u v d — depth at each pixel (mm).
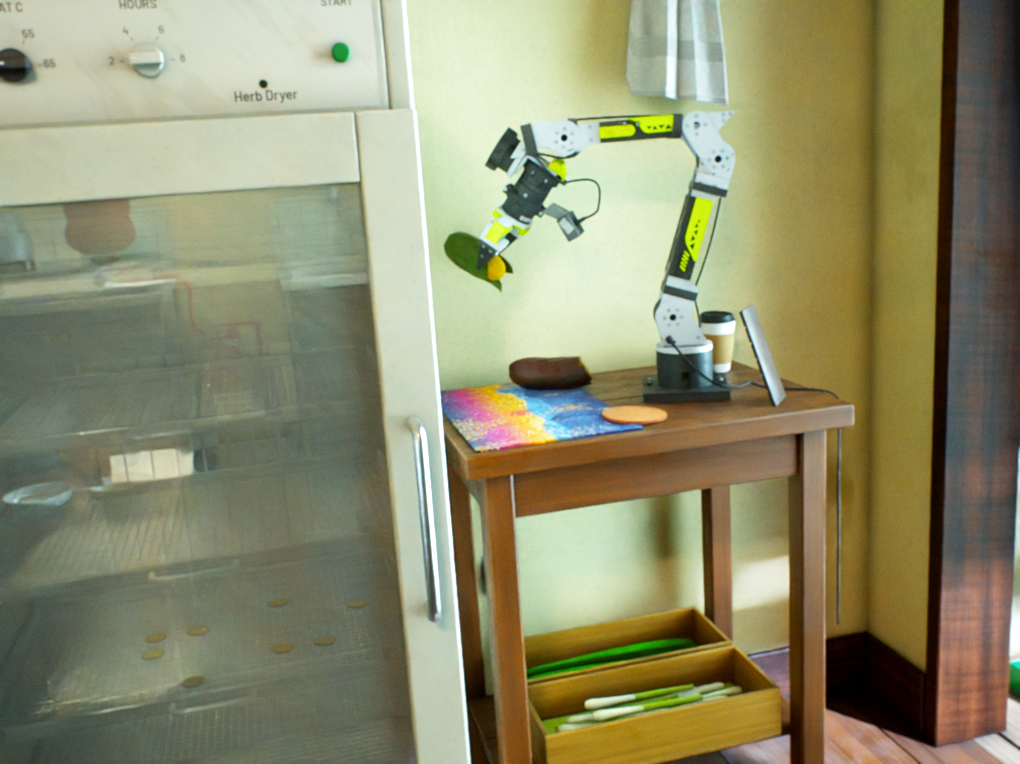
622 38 1800
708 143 1567
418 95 1728
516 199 1616
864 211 1993
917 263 1880
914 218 1873
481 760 1903
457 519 1796
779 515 2080
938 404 1853
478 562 1926
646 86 1735
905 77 1851
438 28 1714
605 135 1573
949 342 1808
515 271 1833
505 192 1639
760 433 1504
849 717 2112
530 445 1432
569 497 1485
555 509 1483
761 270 1960
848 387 2063
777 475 1570
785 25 1875
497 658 1500
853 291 2022
